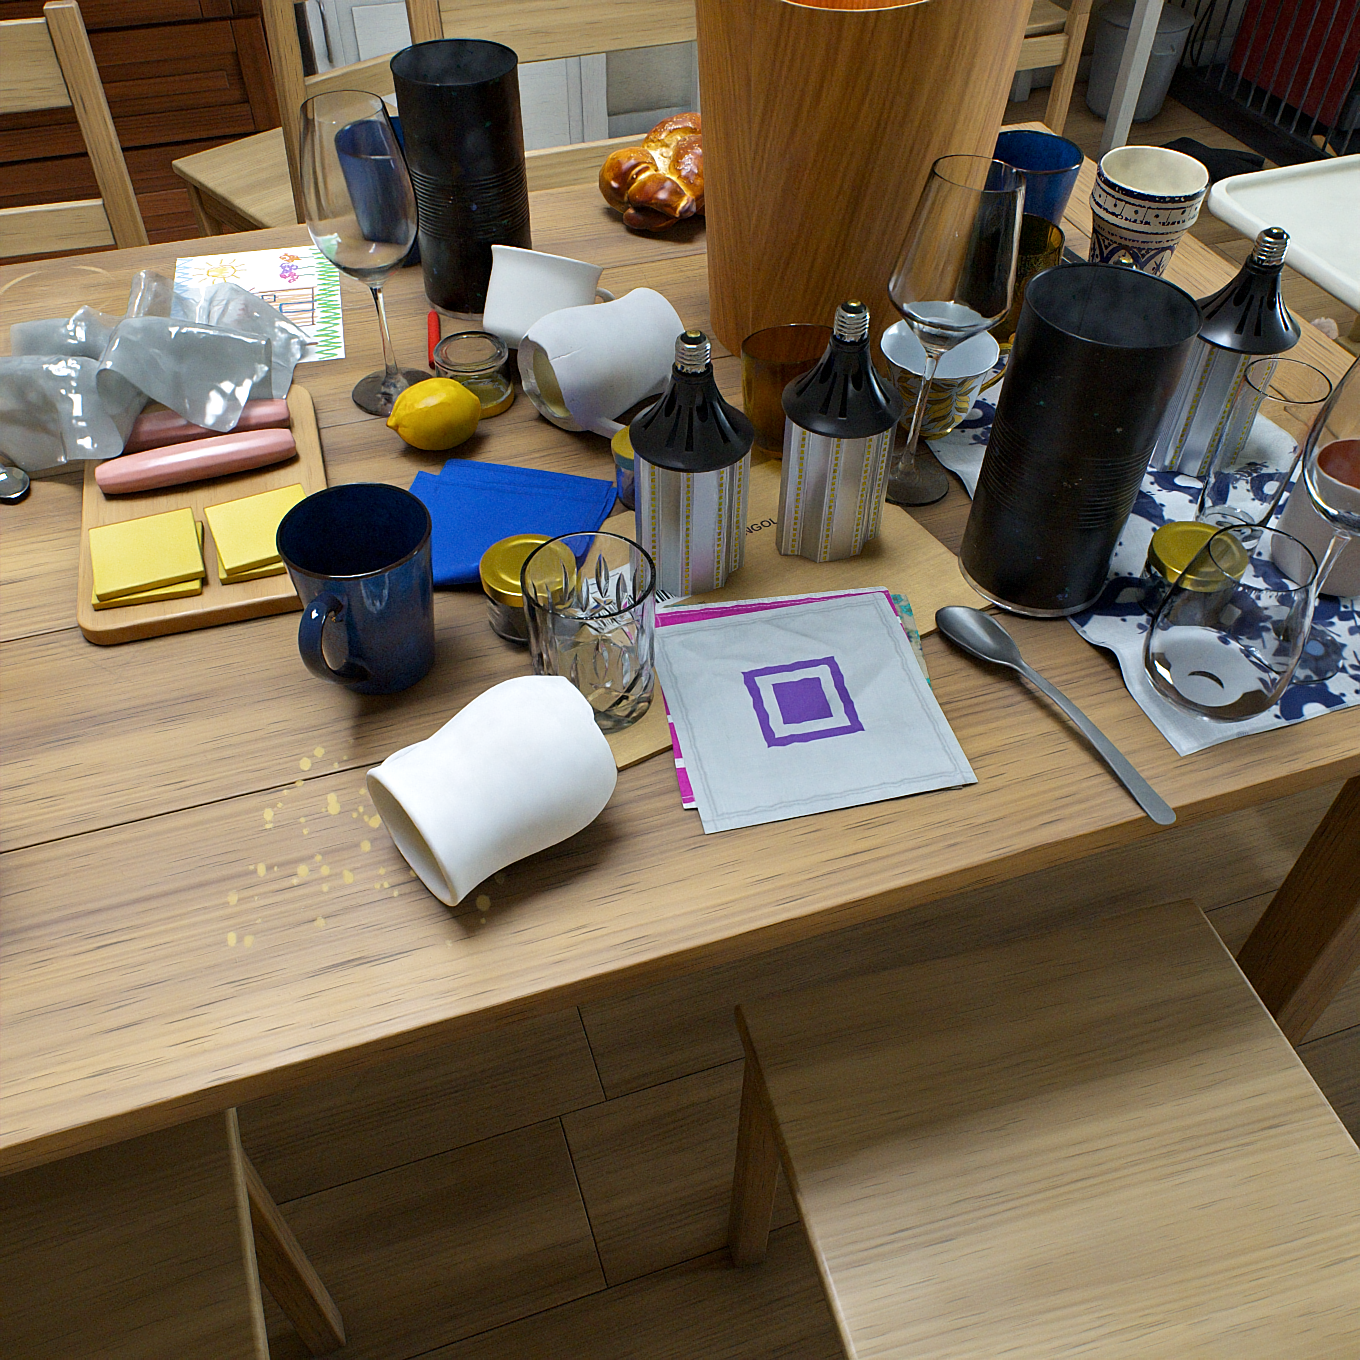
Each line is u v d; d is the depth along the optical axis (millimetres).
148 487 879
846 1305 796
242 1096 606
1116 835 714
